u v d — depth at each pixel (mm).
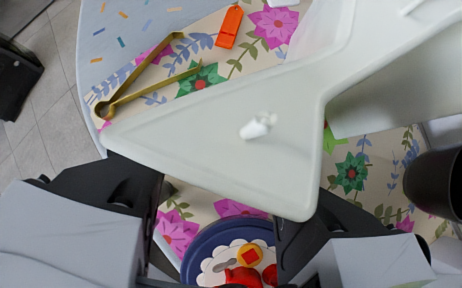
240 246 193
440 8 52
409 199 231
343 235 68
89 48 244
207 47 249
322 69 67
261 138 53
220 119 52
